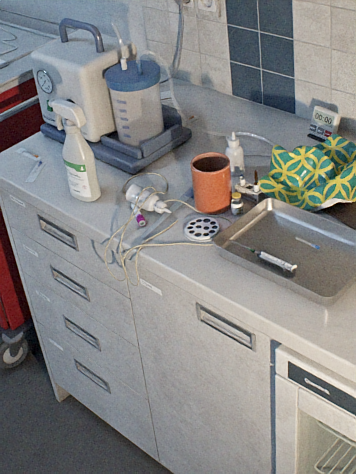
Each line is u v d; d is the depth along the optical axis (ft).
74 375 6.546
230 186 4.670
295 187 4.821
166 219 4.732
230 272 4.194
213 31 5.936
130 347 5.406
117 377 5.847
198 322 4.521
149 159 5.286
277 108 5.799
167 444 5.750
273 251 4.293
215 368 4.627
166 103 6.149
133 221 4.763
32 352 7.887
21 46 7.154
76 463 6.542
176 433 5.524
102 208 4.941
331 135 5.012
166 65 6.572
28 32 7.478
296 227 4.459
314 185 4.686
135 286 4.909
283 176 4.839
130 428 6.164
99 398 6.361
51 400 7.254
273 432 4.464
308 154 4.739
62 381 6.860
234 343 4.327
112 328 5.482
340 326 3.694
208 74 6.218
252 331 4.129
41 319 6.494
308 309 3.839
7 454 6.723
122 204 4.950
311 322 3.752
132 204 4.863
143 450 6.188
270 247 4.330
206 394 4.877
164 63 6.580
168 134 5.353
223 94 6.166
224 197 4.649
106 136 5.569
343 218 4.456
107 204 4.975
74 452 6.655
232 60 5.928
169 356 5.015
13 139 6.725
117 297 5.181
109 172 5.330
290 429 4.133
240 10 5.612
